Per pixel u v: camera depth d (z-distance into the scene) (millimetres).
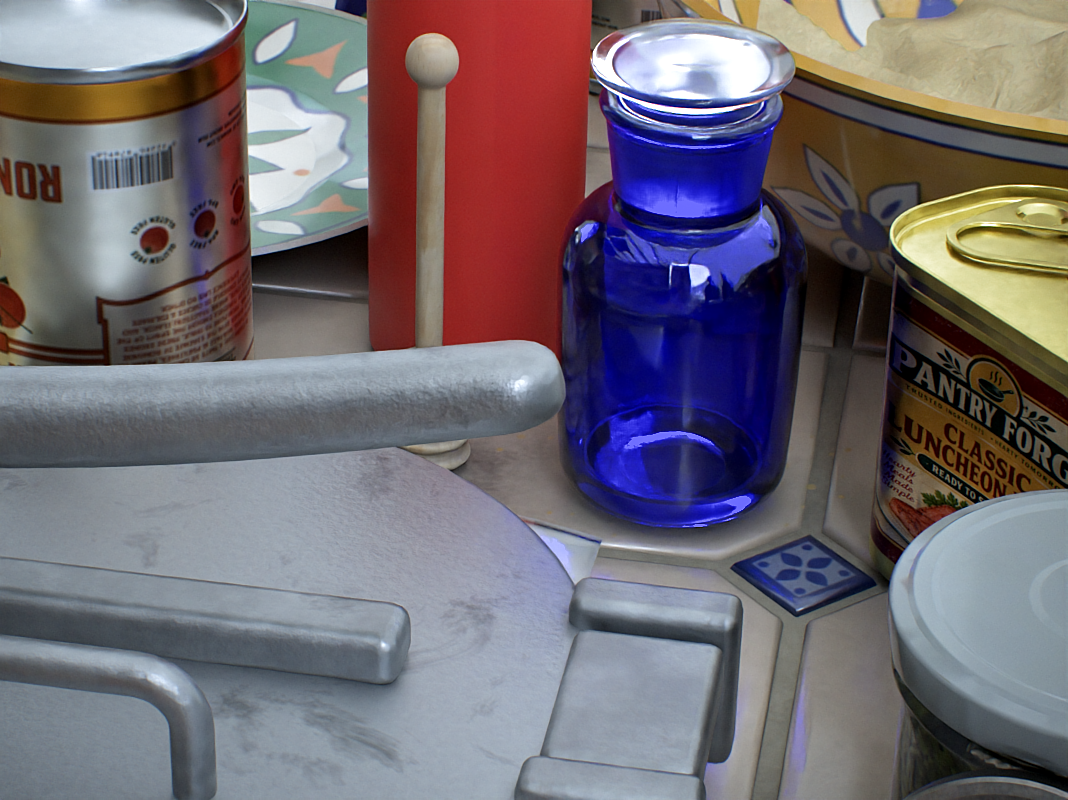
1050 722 493
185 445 521
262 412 516
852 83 676
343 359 519
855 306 782
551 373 508
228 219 669
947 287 607
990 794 498
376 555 582
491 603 570
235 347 687
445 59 644
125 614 545
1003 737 497
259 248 755
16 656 502
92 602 547
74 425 524
